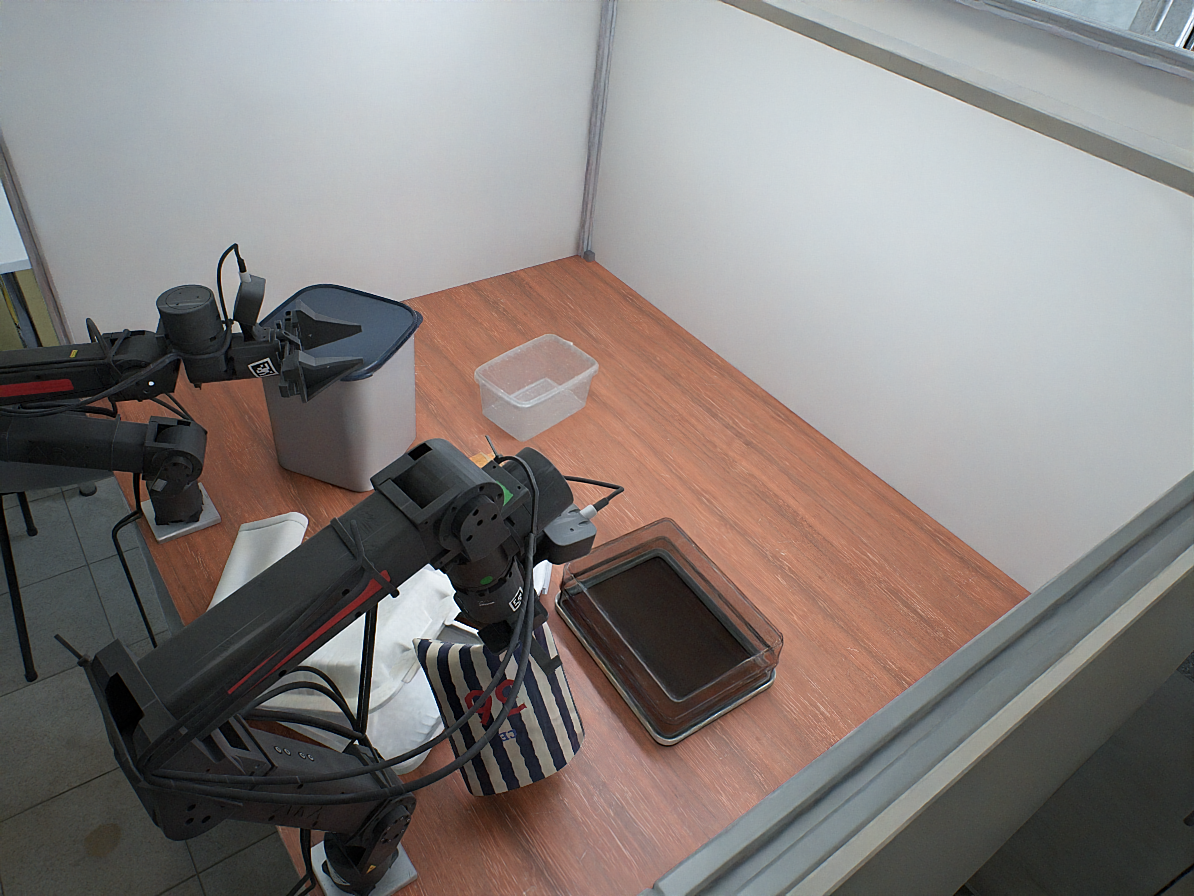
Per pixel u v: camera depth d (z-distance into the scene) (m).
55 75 1.118
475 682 0.839
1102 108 0.968
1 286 1.923
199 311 0.974
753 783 0.980
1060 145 1.017
